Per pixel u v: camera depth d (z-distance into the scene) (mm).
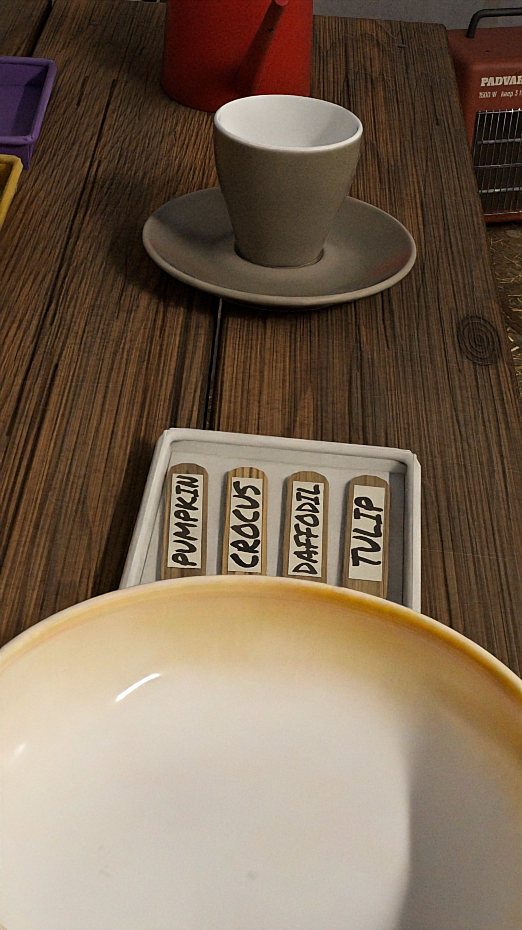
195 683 602
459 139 1121
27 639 558
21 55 1207
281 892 535
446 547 717
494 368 855
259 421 796
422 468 769
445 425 804
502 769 564
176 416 794
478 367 855
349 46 1269
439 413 813
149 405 801
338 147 862
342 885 539
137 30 1267
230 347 856
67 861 541
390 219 951
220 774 579
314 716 599
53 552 695
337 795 574
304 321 885
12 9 1292
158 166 1049
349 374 840
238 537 701
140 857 544
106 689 590
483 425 806
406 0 3270
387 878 543
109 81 1171
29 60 1135
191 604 594
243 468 747
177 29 1122
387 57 1253
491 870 542
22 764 562
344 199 897
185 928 520
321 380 833
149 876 537
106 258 933
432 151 1100
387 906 533
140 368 831
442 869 548
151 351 846
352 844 555
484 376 847
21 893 525
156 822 558
